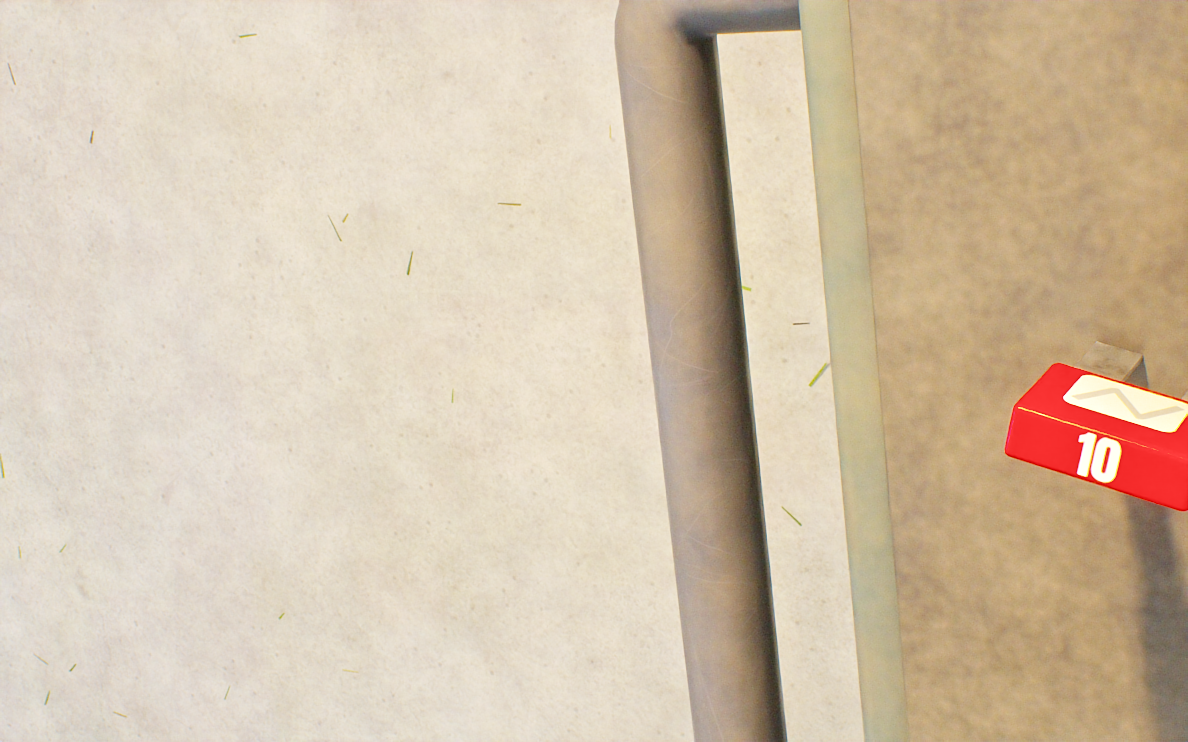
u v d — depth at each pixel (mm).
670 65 430
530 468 1425
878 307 367
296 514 1544
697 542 461
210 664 1638
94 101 1516
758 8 416
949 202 354
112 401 1602
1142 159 336
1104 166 339
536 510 1433
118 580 1660
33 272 1601
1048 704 375
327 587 1551
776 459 1327
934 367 365
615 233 1333
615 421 1378
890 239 362
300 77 1418
